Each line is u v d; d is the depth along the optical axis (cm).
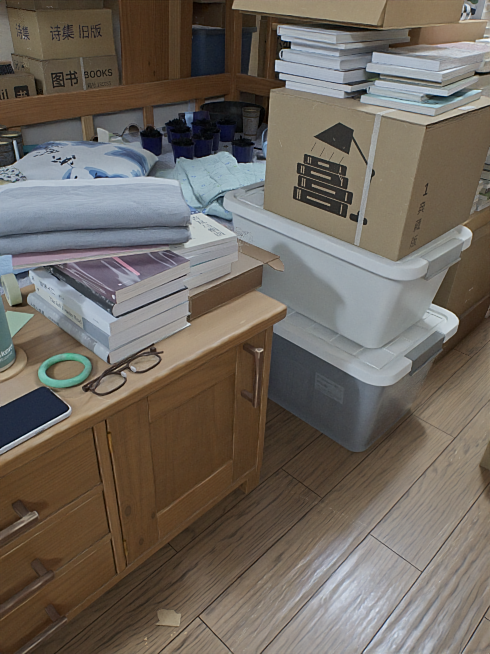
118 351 81.9
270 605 102.4
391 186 102.0
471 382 161.6
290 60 114.9
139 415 83.7
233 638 97.1
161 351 83.2
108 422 79.2
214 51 287.6
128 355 83.4
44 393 74.1
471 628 100.1
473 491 127.0
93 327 81.7
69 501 80.2
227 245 93.6
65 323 86.7
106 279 78.7
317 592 104.9
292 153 115.7
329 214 115.1
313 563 110.1
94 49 238.0
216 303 95.7
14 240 80.0
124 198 84.6
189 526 116.4
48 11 217.9
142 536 98.7
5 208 79.6
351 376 121.5
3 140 190.6
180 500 103.2
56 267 85.6
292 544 113.6
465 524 119.2
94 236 82.1
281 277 132.2
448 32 132.1
